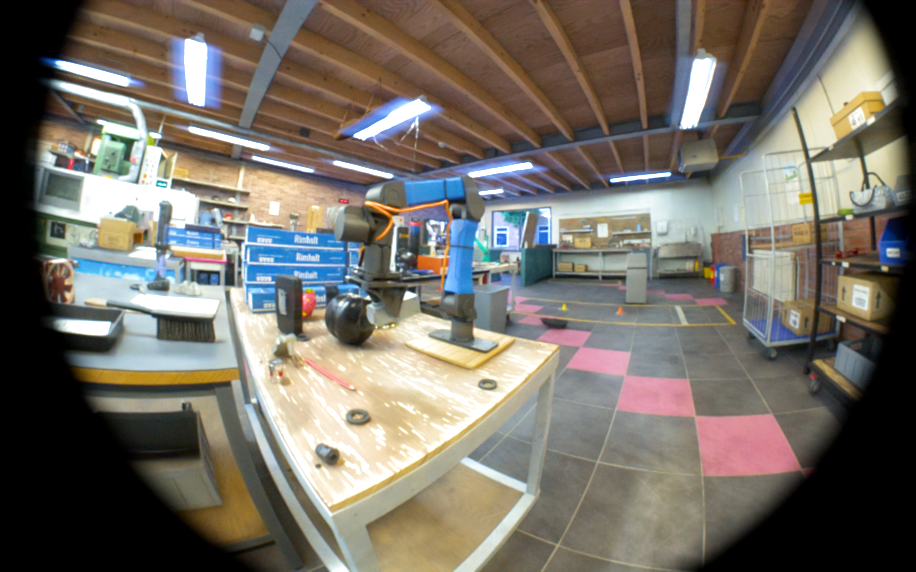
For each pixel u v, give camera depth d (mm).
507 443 966
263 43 1860
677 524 278
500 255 7166
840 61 608
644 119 3039
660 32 1732
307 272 932
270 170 5353
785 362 870
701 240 5440
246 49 1796
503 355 582
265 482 450
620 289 4940
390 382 422
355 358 505
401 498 186
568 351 2141
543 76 2686
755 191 2795
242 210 4750
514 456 864
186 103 2264
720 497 294
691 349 1662
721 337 1695
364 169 5589
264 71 2009
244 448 268
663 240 6109
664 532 270
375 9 1738
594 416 1110
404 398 371
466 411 345
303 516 303
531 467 538
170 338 290
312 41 1881
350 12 1584
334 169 6076
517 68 2460
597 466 713
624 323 2750
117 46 862
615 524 381
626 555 238
